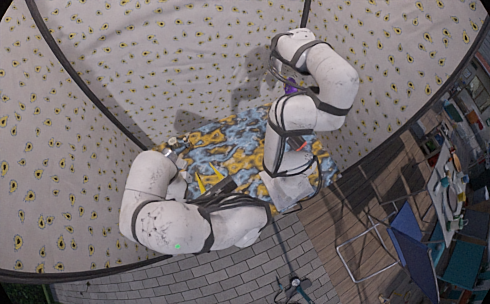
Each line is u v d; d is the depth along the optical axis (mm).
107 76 368
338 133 648
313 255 1130
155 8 282
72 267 127
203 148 796
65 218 171
